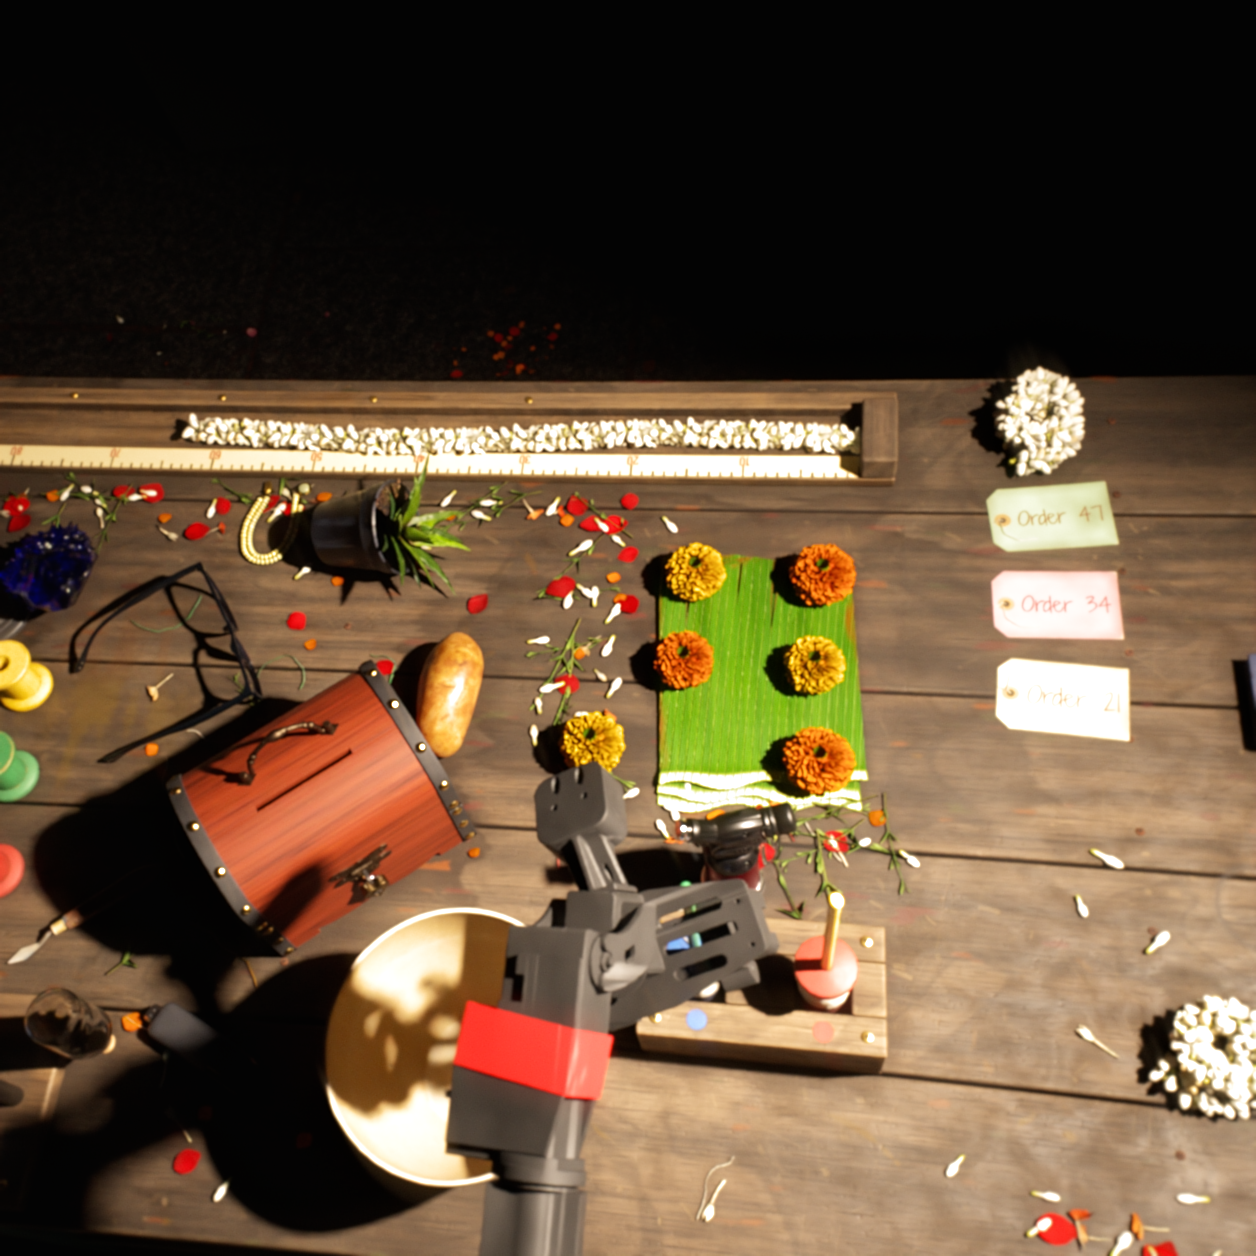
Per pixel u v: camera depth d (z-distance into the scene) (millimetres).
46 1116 1106
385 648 1269
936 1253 991
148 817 1225
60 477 1411
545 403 1339
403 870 1152
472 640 1218
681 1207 1025
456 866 1164
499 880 1154
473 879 1158
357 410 1374
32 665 1304
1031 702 1161
